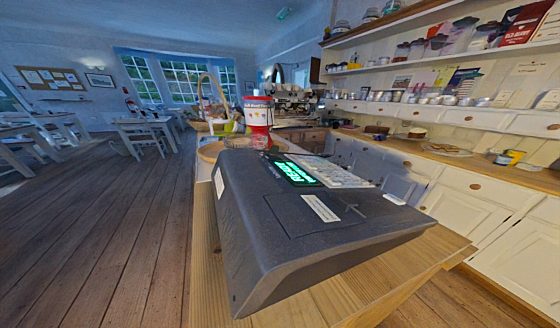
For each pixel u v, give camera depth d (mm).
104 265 1158
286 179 253
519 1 992
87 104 4384
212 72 5378
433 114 1265
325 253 136
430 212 1302
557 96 912
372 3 1752
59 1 2572
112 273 1110
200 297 174
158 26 3448
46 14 3049
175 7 2642
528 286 931
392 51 1673
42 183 2117
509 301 1002
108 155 3075
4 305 930
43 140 2516
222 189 259
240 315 136
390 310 667
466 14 1187
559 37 818
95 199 1846
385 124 1926
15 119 2866
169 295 1000
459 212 1130
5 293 985
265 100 517
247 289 128
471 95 1261
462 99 1125
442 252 235
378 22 1444
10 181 2137
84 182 2170
